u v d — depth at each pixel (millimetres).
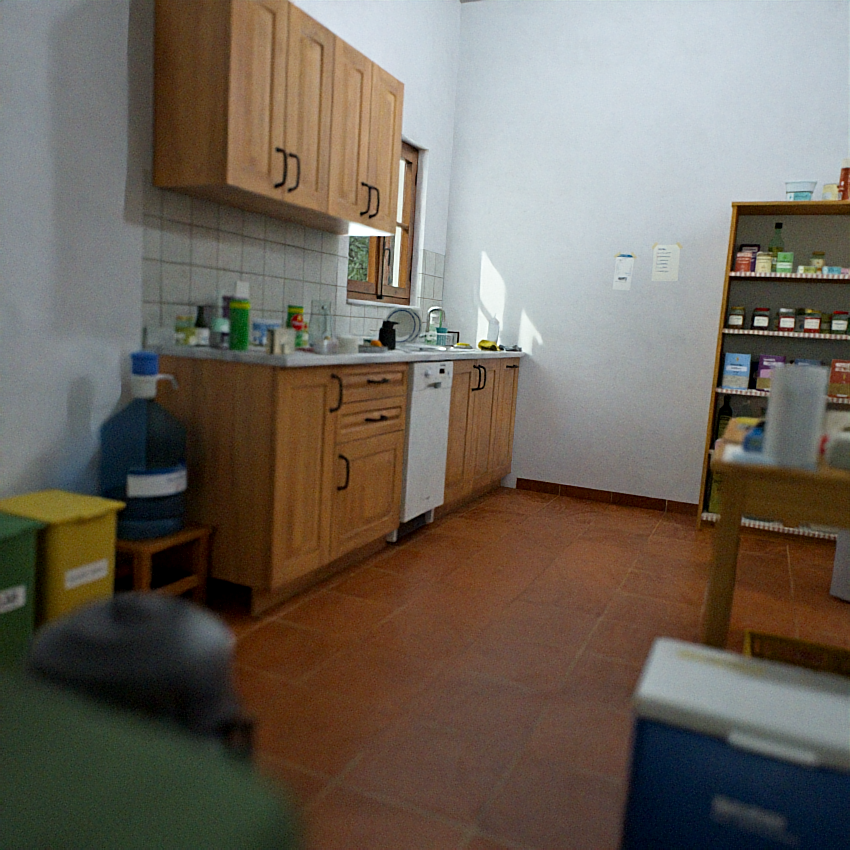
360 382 2899
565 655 2381
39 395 2268
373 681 2129
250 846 392
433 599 2796
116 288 2487
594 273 4516
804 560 3621
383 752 1780
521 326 4742
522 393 4783
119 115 2419
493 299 4804
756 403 4185
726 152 4145
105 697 851
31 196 2169
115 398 2536
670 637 2578
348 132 3075
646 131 4312
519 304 4734
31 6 2103
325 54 2862
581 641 2497
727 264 3894
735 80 4091
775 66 4004
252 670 2149
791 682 1467
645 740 1383
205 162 2468
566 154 4518
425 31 4302
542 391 4726
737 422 2576
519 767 1753
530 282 4689
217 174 2452
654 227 4344
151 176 2570
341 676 2146
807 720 1321
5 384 2162
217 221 2896
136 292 2568
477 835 1509
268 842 401
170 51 2485
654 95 4274
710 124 4166
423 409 3412
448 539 3599
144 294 2601
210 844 379
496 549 3484
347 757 1750
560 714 2009
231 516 2543
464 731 1895
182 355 2552
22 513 1996
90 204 2357
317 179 2915
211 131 2446
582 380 4611
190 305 2813
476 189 4780
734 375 3975
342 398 2785
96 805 398
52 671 866
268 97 2592
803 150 3987
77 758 438
